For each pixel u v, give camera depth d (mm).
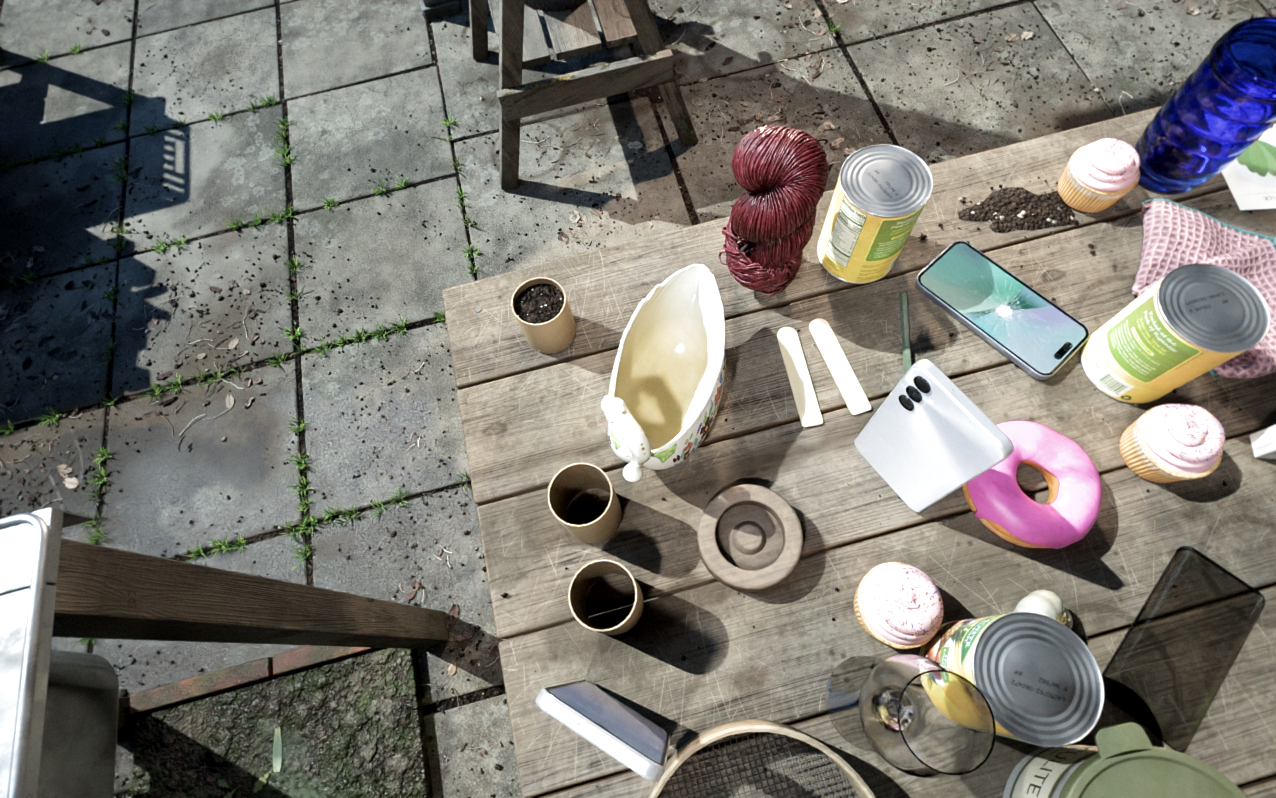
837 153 1676
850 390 574
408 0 2003
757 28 1865
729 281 627
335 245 1665
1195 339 466
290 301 1610
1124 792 373
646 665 502
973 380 573
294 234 1688
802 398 574
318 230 1687
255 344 1567
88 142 1859
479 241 1642
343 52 1934
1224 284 481
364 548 1362
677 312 563
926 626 451
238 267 1657
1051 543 487
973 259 610
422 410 1474
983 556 517
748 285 589
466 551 1346
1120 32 1773
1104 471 539
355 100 1855
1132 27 1777
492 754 1201
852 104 1735
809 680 491
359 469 1429
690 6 1916
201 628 642
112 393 1540
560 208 1665
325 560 1358
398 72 1893
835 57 1801
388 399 1490
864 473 548
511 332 620
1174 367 493
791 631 505
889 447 499
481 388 600
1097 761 378
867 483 545
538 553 538
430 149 1769
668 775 427
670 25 1889
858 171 541
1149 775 375
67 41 2030
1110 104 1684
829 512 538
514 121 1502
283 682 1244
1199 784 372
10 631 461
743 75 1800
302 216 1708
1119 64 1731
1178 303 478
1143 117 670
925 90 1738
